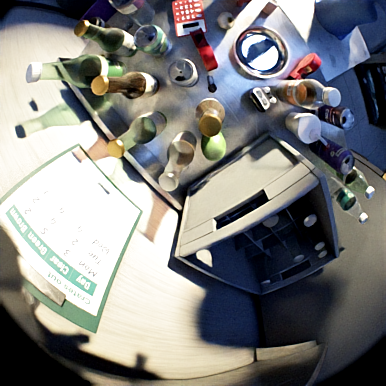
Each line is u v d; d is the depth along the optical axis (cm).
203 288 32.0
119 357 6.0
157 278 24.7
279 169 28.2
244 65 34.1
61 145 22.3
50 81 23.0
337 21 22.6
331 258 32.3
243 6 27.5
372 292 13.9
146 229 31.4
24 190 10.7
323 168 47.7
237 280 35.1
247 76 36.7
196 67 36.1
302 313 27.0
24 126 14.4
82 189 20.8
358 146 130.1
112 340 8.4
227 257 39.5
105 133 34.5
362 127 120.0
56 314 5.3
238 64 35.5
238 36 29.5
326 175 48.9
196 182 48.1
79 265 13.0
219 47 33.6
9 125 10.8
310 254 39.2
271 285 39.6
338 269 31.0
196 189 46.2
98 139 33.2
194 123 42.5
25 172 12.9
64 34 31.5
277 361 11.2
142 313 16.4
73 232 15.3
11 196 8.1
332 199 53.8
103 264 16.4
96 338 6.8
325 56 35.2
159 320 17.3
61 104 25.4
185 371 8.7
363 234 32.1
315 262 35.6
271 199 23.3
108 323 10.6
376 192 36.9
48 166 16.2
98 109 33.7
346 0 12.1
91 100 32.5
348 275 26.4
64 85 27.9
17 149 12.2
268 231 43.8
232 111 40.9
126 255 23.0
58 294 7.2
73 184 19.6
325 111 31.6
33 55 16.5
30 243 8.2
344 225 41.3
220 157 38.7
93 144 30.9
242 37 30.9
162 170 45.8
